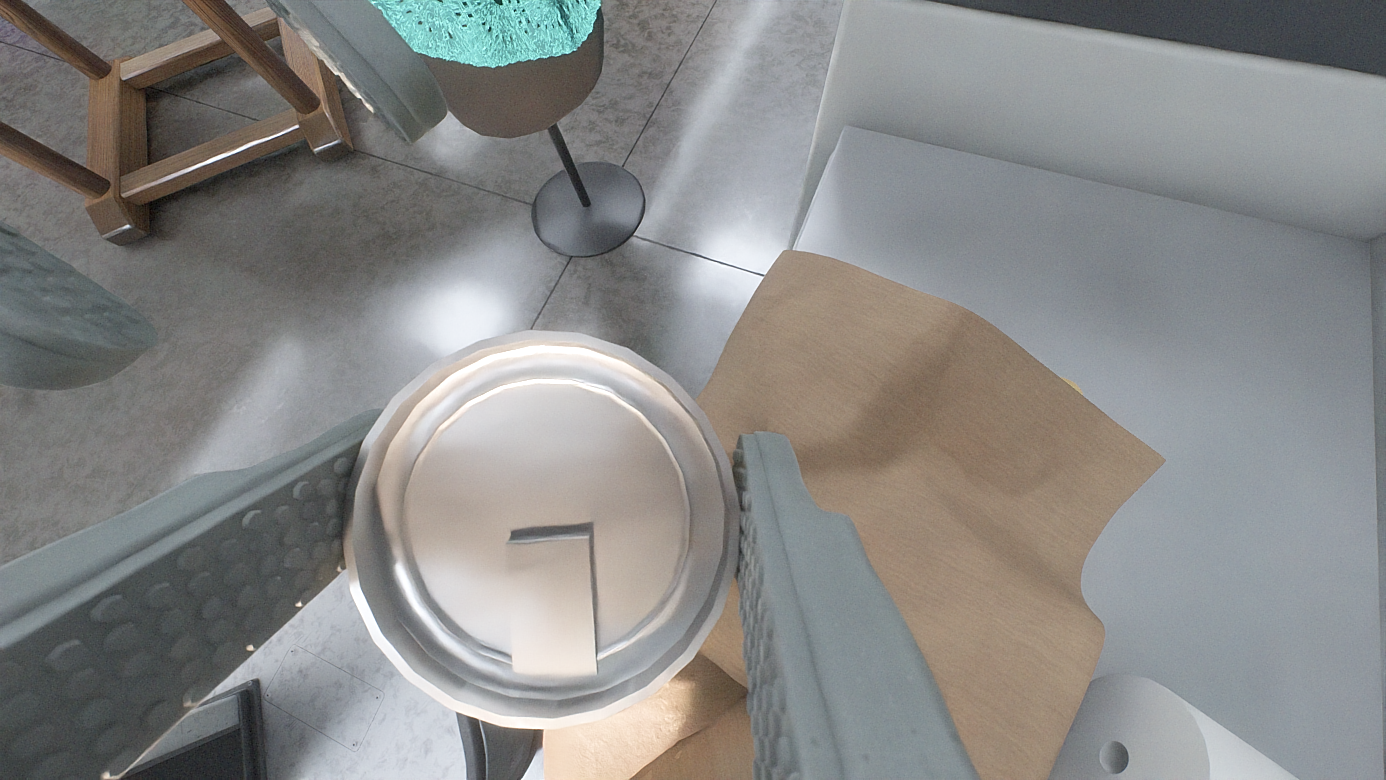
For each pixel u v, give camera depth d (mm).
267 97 1385
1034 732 169
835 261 279
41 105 1473
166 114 1402
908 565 220
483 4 513
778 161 1130
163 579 56
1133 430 254
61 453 1039
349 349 1062
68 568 51
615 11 1372
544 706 83
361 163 1257
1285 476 240
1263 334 265
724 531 85
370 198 1212
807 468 256
